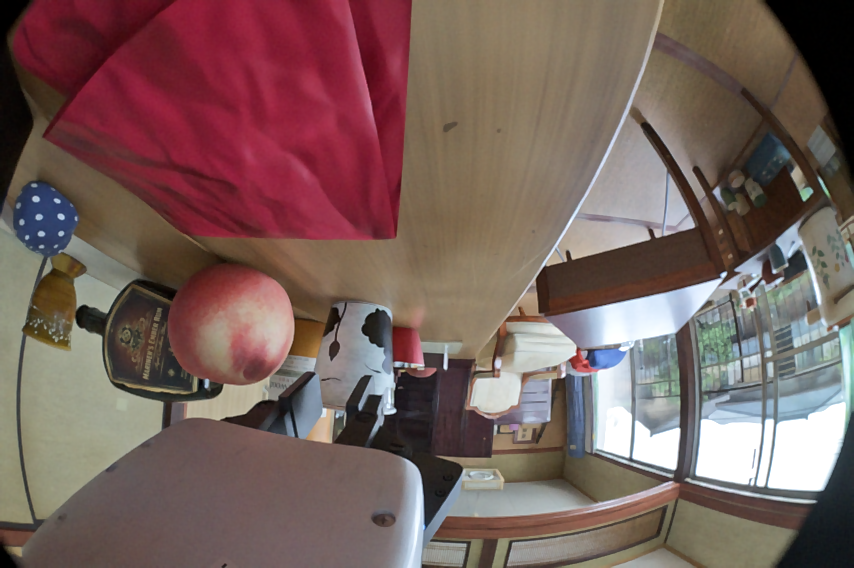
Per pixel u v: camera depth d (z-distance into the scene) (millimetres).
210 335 113
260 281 143
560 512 1242
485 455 3212
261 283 143
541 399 3468
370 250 130
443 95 52
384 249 128
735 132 276
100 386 608
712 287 345
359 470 63
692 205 371
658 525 854
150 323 184
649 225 938
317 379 152
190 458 52
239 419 94
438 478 75
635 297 481
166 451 52
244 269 142
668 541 680
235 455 60
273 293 148
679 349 1410
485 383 1975
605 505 1133
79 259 169
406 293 184
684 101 338
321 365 192
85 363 551
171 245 136
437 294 181
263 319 134
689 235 384
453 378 3727
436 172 77
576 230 1130
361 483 57
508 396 1993
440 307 208
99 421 557
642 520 945
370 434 93
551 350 1471
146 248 141
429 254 129
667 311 531
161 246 137
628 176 724
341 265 149
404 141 67
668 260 426
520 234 103
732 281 614
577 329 772
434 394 3689
